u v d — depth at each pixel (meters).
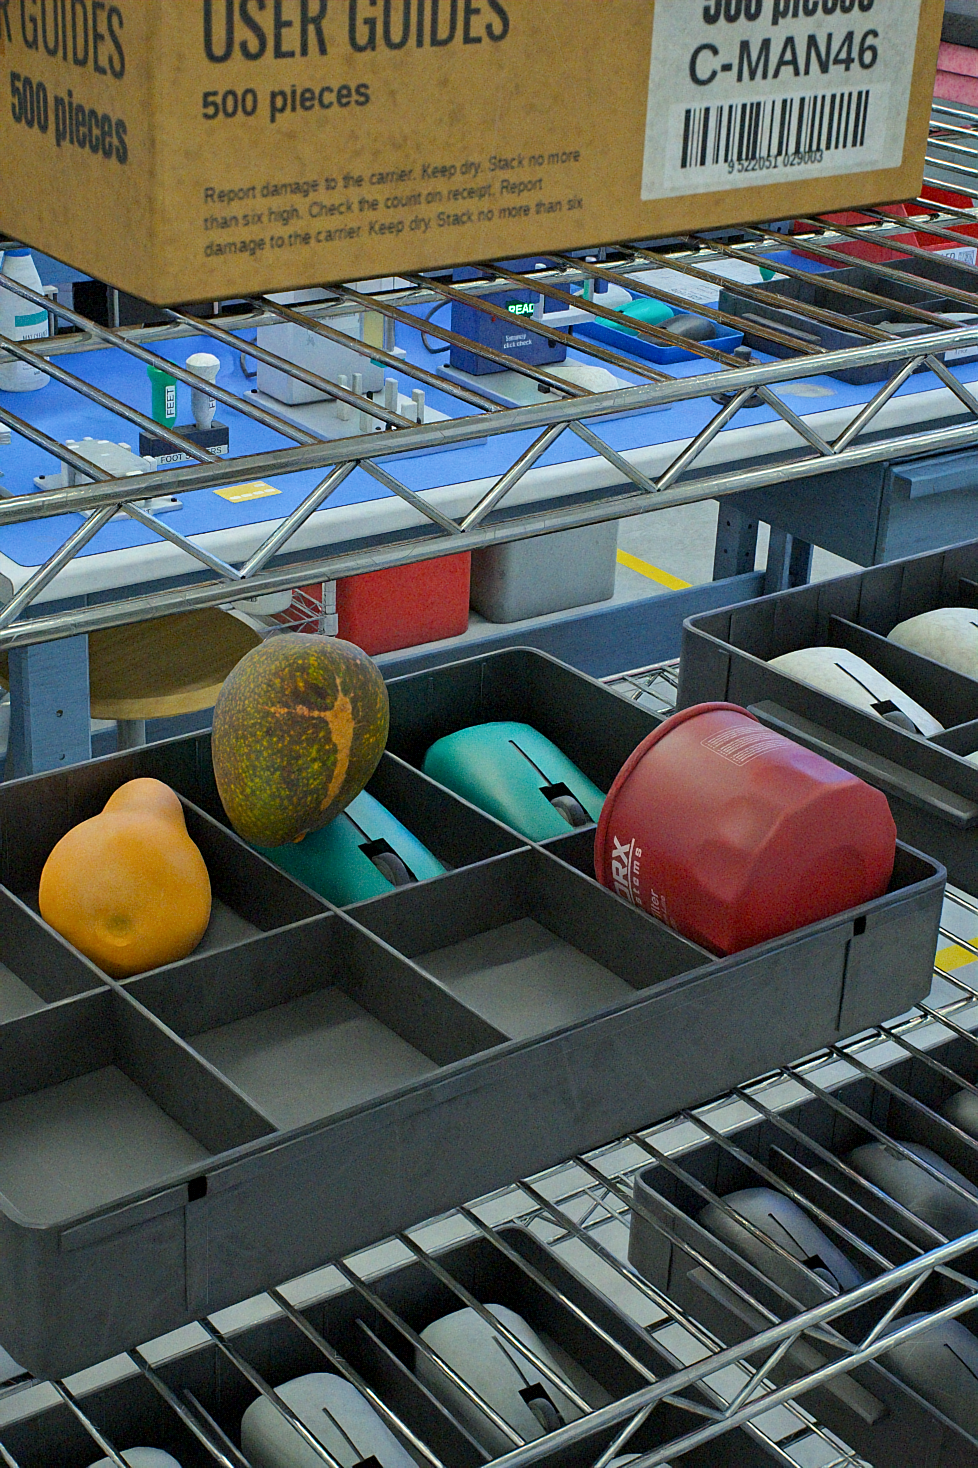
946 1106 1.460
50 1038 0.876
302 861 1.005
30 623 0.520
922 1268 0.832
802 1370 1.221
